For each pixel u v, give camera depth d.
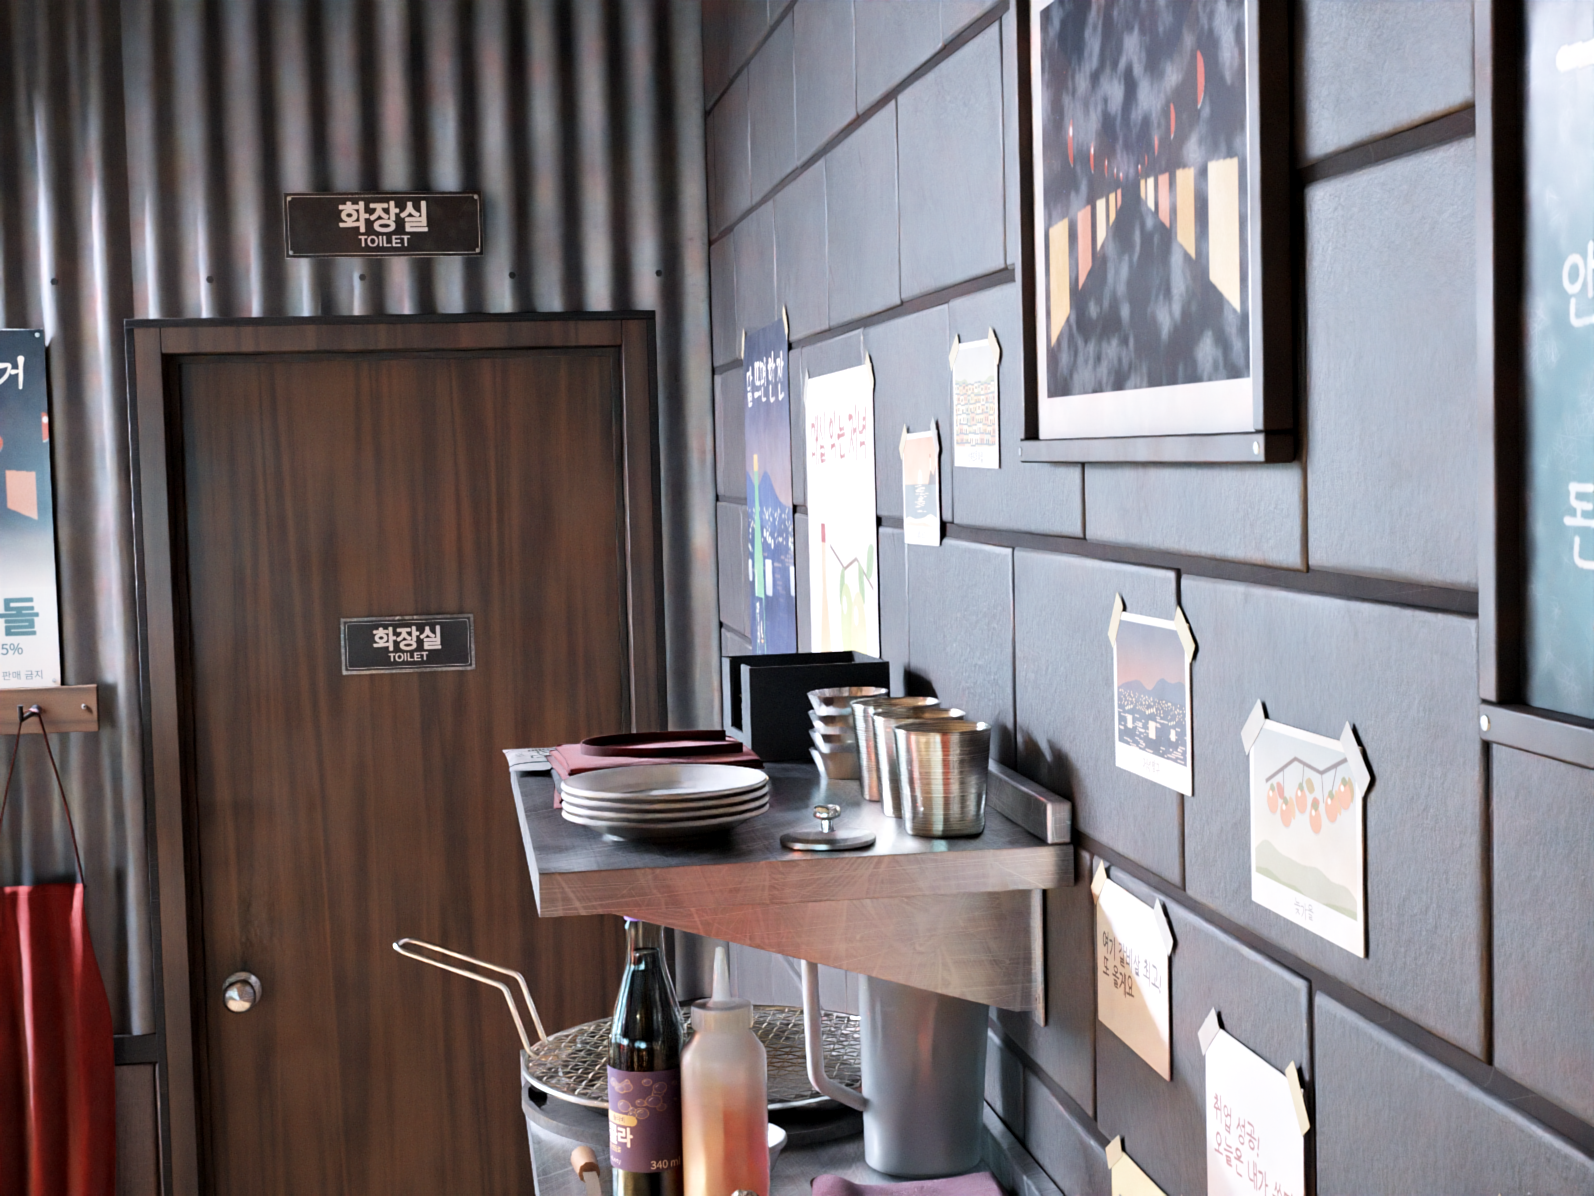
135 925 3.509
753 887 1.546
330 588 3.631
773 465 2.953
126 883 3.507
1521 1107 0.935
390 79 3.501
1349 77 1.062
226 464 3.595
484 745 3.684
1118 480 1.450
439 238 3.511
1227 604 1.254
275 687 3.627
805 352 2.670
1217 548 1.269
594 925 3.729
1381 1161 1.070
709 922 1.642
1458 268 0.955
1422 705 1.007
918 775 1.617
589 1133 1.885
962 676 1.913
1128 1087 1.477
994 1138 1.774
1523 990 0.919
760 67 2.956
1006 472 1.737
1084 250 1.474
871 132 2.222
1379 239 1.034
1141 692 1.410
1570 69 0.837
